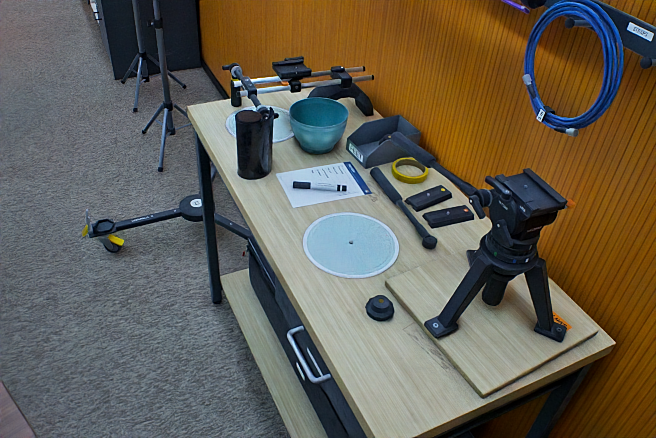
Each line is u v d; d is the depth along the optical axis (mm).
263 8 2543
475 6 1291
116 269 2340
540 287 1027
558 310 1133
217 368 2002
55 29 4218
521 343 1061
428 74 1523
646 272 1039
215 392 1927
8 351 1989
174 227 2566
